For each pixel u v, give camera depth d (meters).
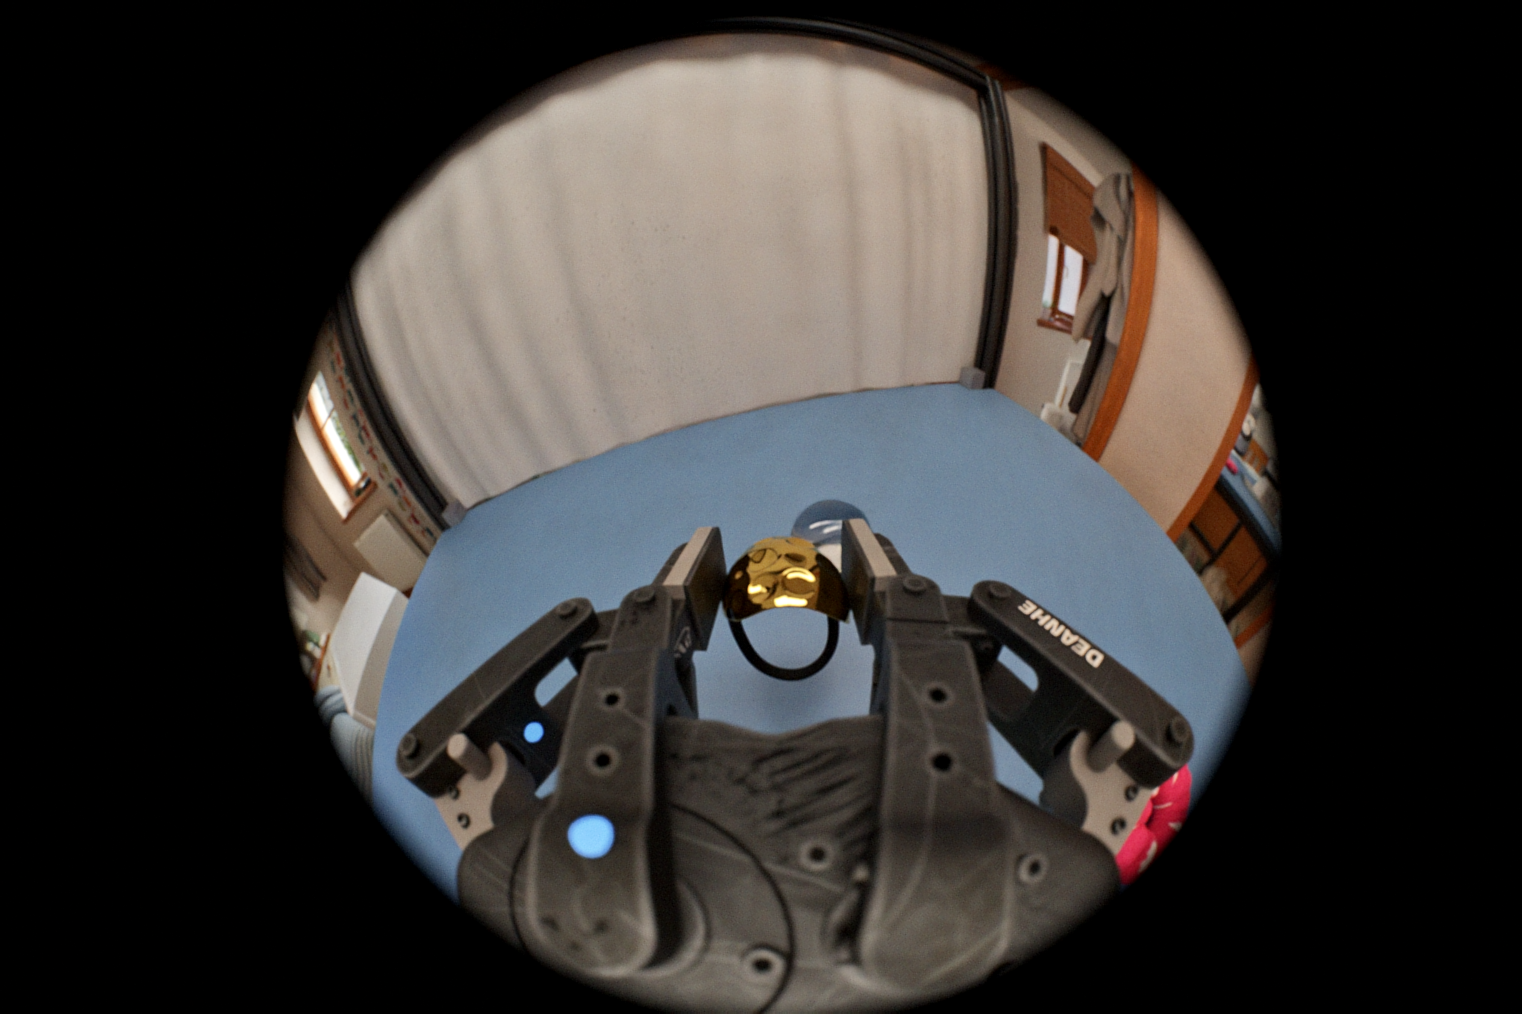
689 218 0.245
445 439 0.302
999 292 0.343
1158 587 0.152
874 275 0.352
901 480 0.309
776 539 0.096
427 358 0.200
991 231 0.279
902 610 0.052
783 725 0.161
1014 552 0.226
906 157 0.204
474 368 0.266
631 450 0.421
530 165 0.102
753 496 0.313
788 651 0.196
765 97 0.121
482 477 0.374
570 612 0.053
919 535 0.254
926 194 0.254
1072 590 0.186
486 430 0.333
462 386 0.268
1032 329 1.249
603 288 0.279
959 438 0.361
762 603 0.078
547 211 0.170
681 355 0.383
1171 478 0.338
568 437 0.403
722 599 0.093
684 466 0.368
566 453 0.421
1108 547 0.205
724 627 0.213
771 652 0.197
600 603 0.234
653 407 0.423
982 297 0.394
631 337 0.342
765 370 0.434
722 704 0.173
